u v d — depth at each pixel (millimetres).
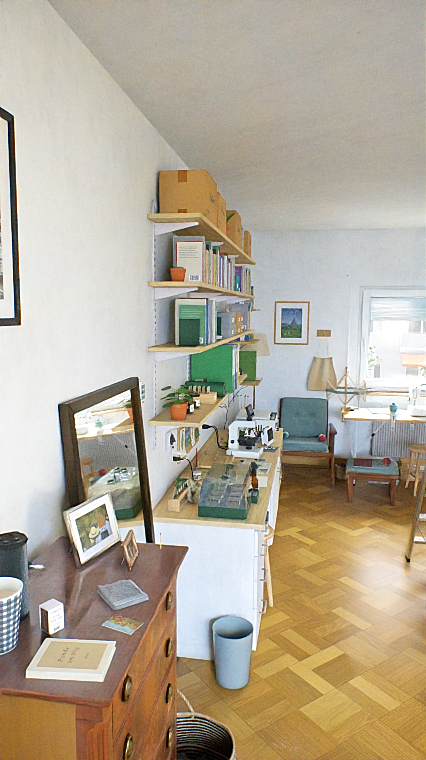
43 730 1051
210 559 2833
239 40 1879
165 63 2060
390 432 6299
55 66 1710
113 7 1680
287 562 4039
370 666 2865
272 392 6594
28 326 1593
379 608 3425
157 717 1433
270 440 4408
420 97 2367
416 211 5071
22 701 1051
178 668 2837
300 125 2738
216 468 3628
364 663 2889
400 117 2613
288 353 6505
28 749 1062
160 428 2926
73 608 1299
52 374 1752
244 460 3936
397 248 6159
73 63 1837
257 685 2713
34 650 1139
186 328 2898
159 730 1458
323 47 1924
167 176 2801
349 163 3437
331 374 6390
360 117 2618
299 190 4223
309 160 3376
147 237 2728
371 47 1921
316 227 6097
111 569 1495
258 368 6586
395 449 6309
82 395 1979
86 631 1207
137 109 2515
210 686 2703
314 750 2315
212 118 2648
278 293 6438
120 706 1129
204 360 3734
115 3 1658
